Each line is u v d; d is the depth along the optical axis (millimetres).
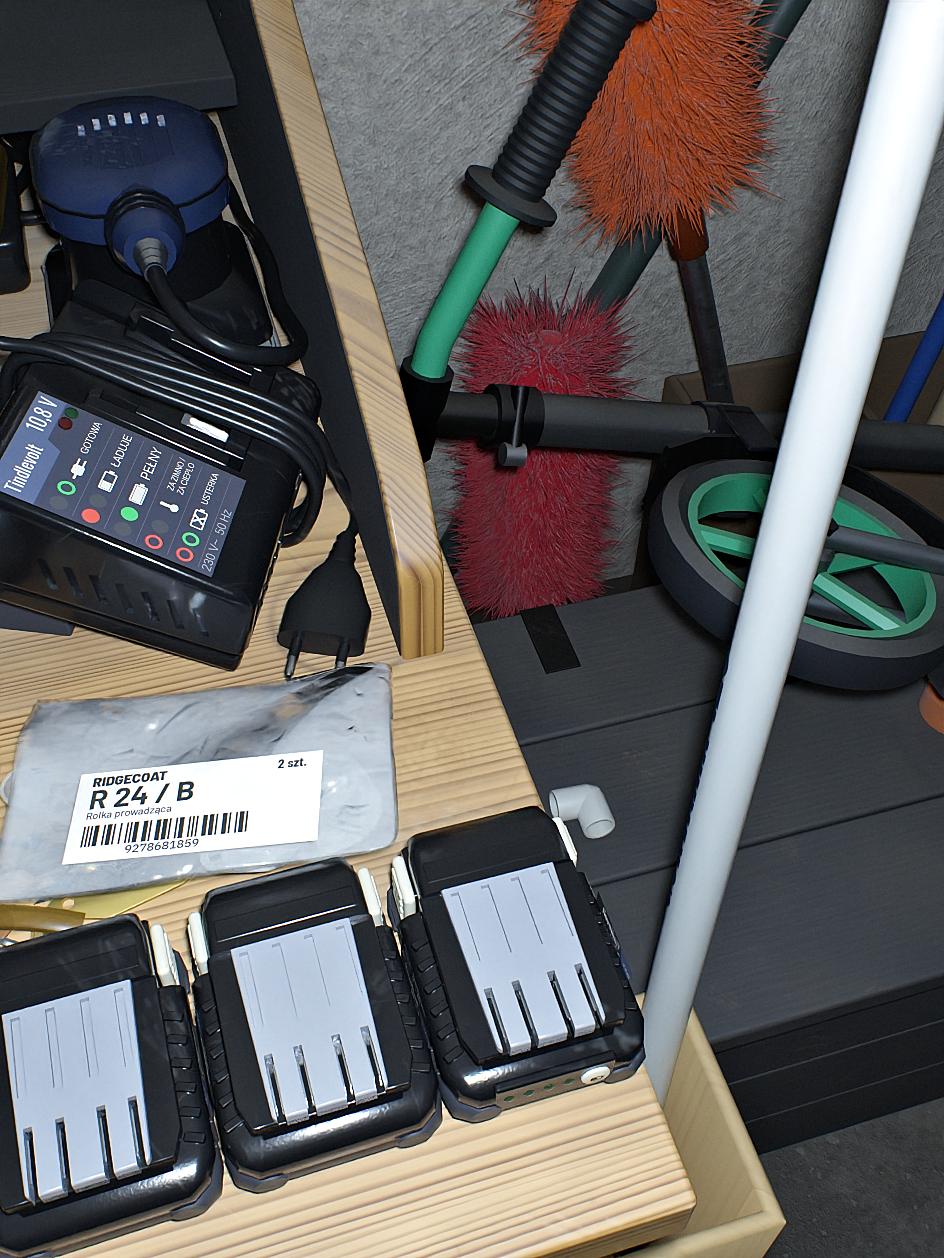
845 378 423
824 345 419
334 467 532
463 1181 372
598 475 1113
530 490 1106
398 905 410
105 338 514
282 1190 369
